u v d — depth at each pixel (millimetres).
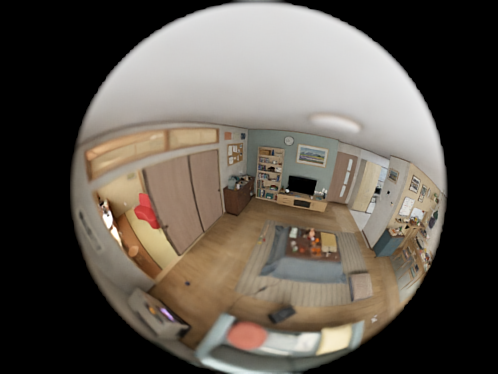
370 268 1309
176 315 641
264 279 1581
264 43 144
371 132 787
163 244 1870
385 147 1100
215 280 1469
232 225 2828
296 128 2396
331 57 136
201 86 428
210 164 2327
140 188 3035
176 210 1672
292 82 404
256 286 1452
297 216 3291
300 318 860
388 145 879
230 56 210
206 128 1900
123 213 2234
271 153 3667
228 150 2813
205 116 1296
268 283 1509
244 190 3216
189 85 378
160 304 624
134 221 2151
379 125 491
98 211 321
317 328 606
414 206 899
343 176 3625
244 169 4026
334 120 784
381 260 1342
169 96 427
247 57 225
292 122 1675
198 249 2013
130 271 594
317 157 3228
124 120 394
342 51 83
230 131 2702
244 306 1104
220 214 3067
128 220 2074
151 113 589
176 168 1555
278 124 2127
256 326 609
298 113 1038
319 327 612
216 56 196
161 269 1318
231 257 1969
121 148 1851
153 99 367
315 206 3361
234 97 686
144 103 352
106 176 444
